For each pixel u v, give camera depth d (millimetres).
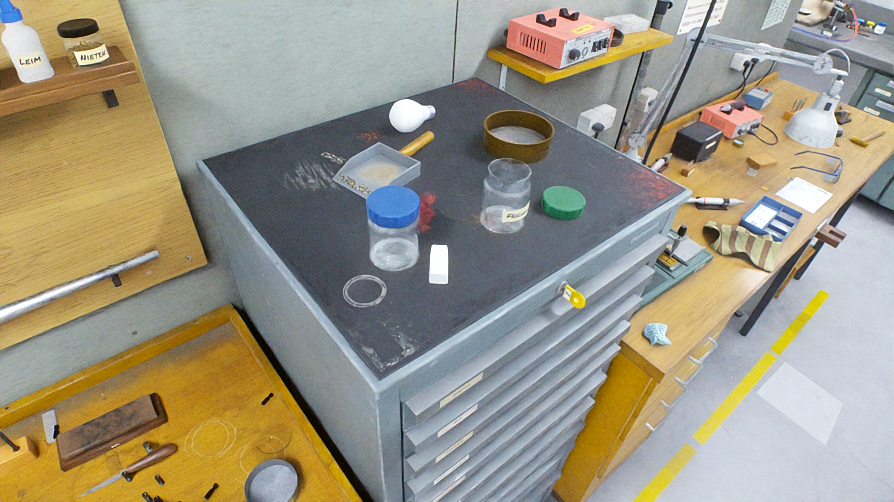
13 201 666
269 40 801
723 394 2114
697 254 1331
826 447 1943
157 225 824
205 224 909
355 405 635
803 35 3050
